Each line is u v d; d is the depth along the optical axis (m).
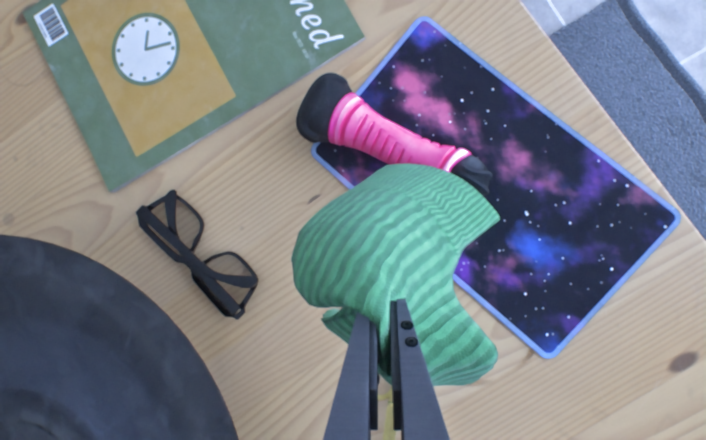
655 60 1.112
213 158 0.484
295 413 0.460
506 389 0.431
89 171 0.504
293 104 0.473
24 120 0.518
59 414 0.462
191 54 0.486
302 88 0.472
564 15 1.152
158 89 0.490
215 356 0.474
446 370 0.163
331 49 0.464
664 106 1.105
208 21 0.485
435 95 0.450
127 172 0.490
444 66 0.450
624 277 0.418
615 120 1.119
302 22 0.470
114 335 0.425
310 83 0.471
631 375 0.416
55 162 0.510
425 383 0.122
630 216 0.420
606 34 1.128
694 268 0.412
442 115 0.448
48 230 0.508
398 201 0.194
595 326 0.422
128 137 0.493
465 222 0.208
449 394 0.439
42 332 0.448
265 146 0.476
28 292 0.440
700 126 1.091
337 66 0.468
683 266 0.414
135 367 0.424
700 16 1.107
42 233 0.509
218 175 0.482
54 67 0.509
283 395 0.462
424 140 0.415
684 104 1.099
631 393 0.416
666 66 1.108
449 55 0.449
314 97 0.409
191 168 0.487
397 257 0.161
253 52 0.476
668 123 1.102
